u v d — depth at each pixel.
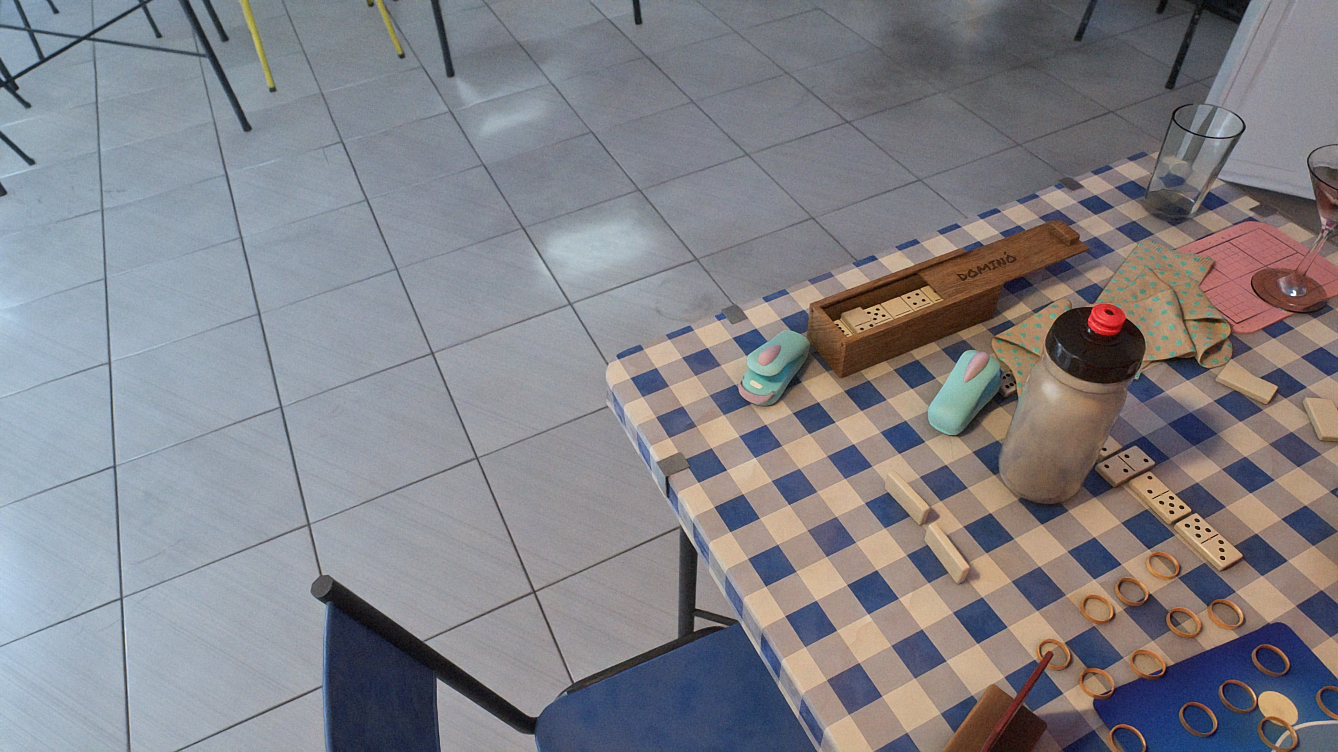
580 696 0.956
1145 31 2.841
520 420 1.829
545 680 1.437
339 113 2.745
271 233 2.327
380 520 1.673
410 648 0.737
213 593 1.581
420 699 0.732
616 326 2.010
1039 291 0.942
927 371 0.870
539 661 1.460
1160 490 0.751
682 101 2.688
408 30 3.125
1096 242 0.993
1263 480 0.762
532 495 1.694
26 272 2.265
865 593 0.707
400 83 2.859
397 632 0.718
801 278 2.092
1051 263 0.904
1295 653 0.652
